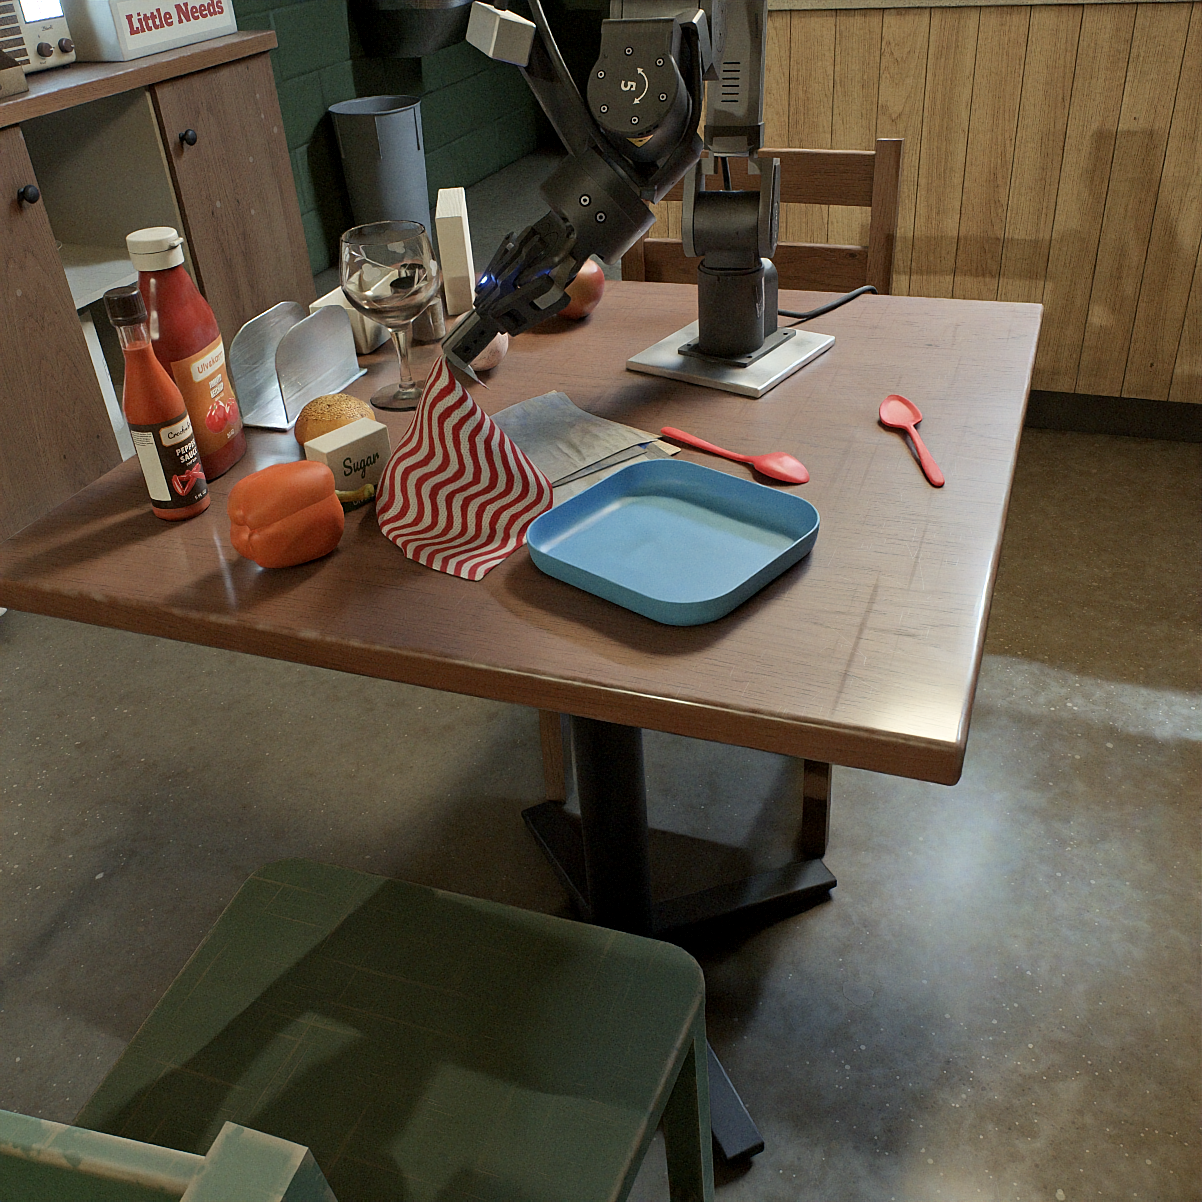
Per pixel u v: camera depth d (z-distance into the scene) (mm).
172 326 959
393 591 858
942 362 1145
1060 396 2640
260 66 2812
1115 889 1547
